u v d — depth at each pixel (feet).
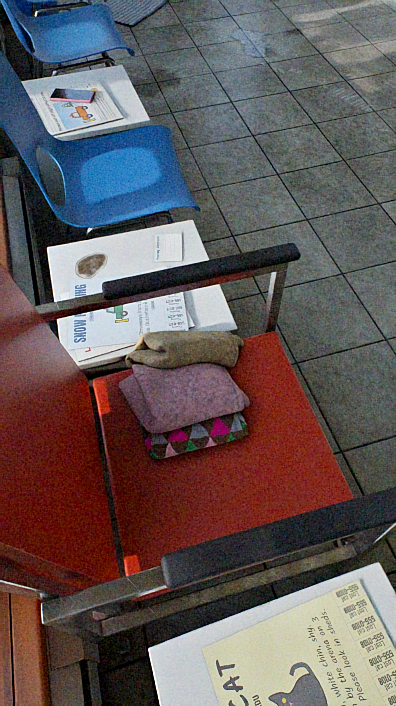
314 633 2.468
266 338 3.469
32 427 2.002
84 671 3.549
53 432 2.221
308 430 3.041
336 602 2.544
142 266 4.018
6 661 2.443
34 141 4.522
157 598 3.806
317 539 1.968
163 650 2.440
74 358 3.485
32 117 4.584
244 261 2.900
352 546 2.849
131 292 2.795
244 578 2.758
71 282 3.899
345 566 3.081
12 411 1.867
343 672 2.376
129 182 4.709
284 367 3.319
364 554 2.821
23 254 5.183
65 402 2.559
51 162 5.363
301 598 2.561
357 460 4.431
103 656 3.597
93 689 3.091
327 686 2.346
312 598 2.560
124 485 2.923
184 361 3.126
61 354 2.821
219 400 2.969
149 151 4.933
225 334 3.403
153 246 4.156
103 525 2.546
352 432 4.593
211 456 2.988
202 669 2.392
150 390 3.029
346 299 5.565
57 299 3.820
